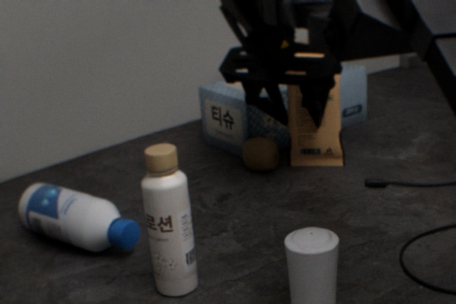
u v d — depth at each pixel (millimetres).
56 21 970
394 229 857
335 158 1005
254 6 734
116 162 1058
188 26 1111
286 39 817
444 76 465
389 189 948
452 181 966
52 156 1057
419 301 731
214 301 740
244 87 911
